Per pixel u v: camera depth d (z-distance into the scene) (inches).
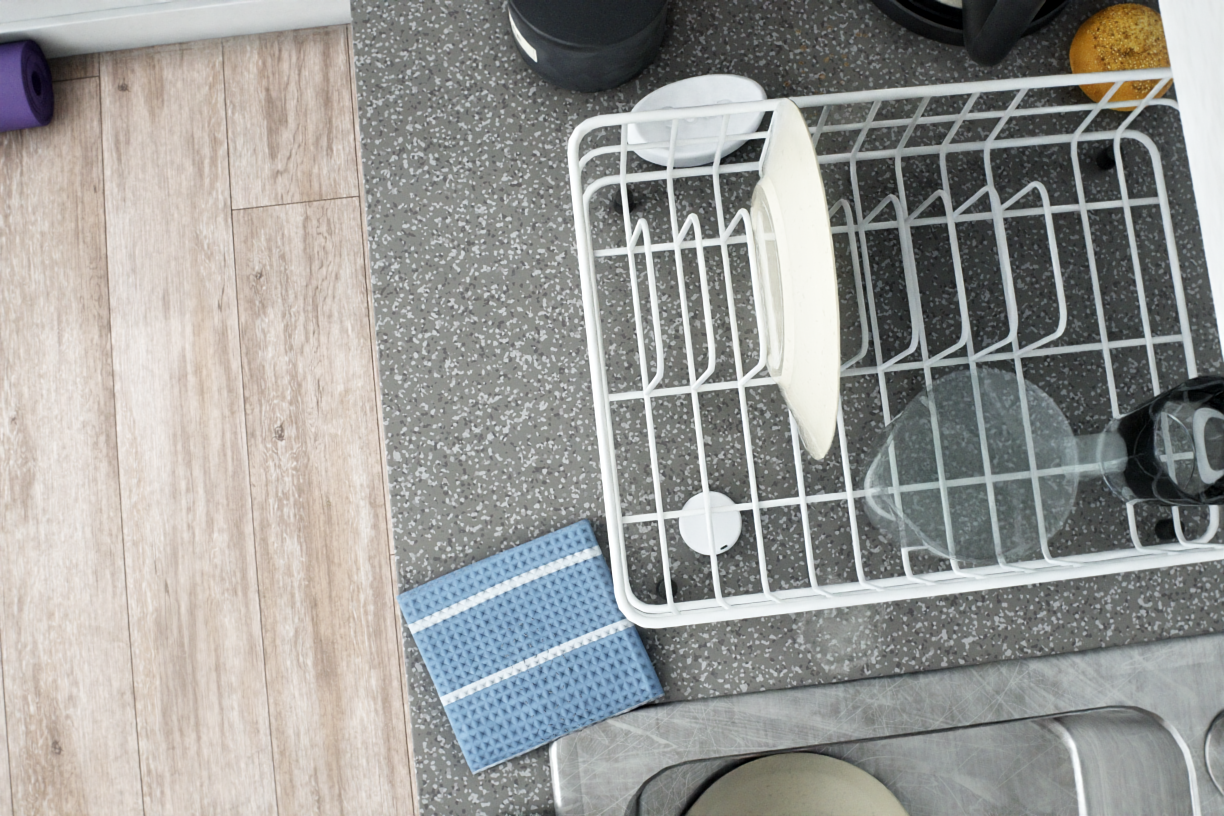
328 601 67.96
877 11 35.06
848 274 34.10
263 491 68.58
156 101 71.11
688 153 33.32
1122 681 32.87
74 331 69.37
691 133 33.41
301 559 68.19
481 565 32.46
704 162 34.04
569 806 32.04
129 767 66.57
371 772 66.91
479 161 34.21
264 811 66.50
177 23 69.22
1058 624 33.10
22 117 67.77
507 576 32.44
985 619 33.07
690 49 34.77
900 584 32.20
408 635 32.62
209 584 67.88
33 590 67.57
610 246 34.02
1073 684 32.83
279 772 66.77
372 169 34.10
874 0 34.84
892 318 33.99
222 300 69.80
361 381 69.46
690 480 33.31
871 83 34.79
